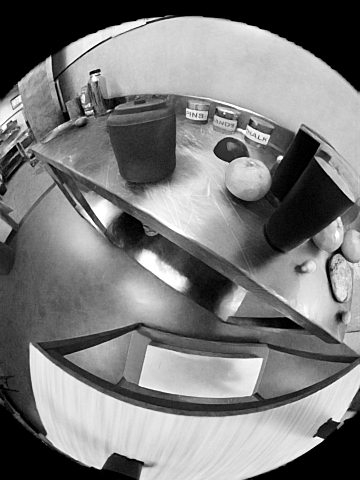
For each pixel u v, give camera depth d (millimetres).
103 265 1014
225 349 700
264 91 184
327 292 149
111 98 382
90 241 1085
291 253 172
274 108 217
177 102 333
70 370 117
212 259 176
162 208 188
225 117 256
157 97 336
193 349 699
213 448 62
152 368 564
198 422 93
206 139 280
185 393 511
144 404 110
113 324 855
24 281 878
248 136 276
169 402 128
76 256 1026
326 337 132
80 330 806
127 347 801
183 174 217
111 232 923
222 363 586
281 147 295
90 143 279
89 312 869
